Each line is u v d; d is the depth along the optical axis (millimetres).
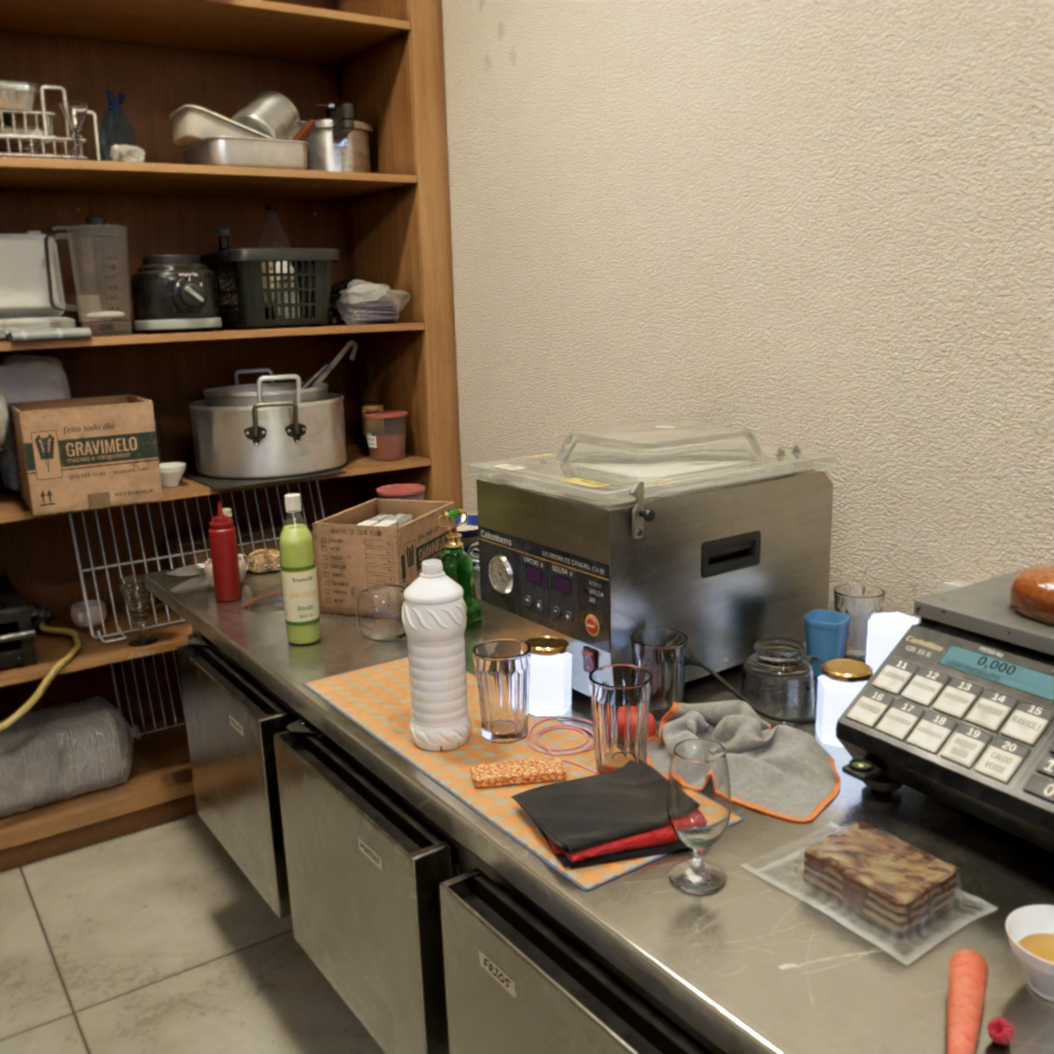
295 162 2448
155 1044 1751
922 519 1646
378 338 2948
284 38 2579
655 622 1438
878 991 840
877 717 1139
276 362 2953
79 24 2364
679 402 2081
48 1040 1761
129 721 2872
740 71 1810
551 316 2398
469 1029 1121
